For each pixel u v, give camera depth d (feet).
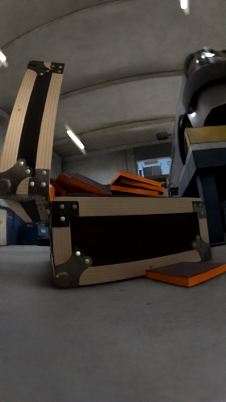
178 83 15.519
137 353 0.289
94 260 0.993
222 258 1.234
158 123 21.603
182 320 0.417
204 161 2.346
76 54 11.539
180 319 0.426
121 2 6.865
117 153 28.083
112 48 11.358
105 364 0.254
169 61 12.768
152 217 1.206
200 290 0.645
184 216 1.318
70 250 0.952
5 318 0.428
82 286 0.940
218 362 0.199
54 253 0.914
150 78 14.171
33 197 0.989
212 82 2.564
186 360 0.234
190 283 0.725
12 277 1.100
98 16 8.280
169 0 6.487
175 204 1.304
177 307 0.521
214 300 0.504
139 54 12.091
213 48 10.647
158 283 0.881
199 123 3.459
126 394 0.165
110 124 22.435
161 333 0.365
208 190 2.380
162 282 0.889
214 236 2.234
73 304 0.637
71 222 0.998
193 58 3.119
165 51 11.679
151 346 0.311
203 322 0.375
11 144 0.954
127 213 1.138
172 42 10.678
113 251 1.048
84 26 8.998
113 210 1.108
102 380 0.203
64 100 16.006
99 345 0.332
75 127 22.206
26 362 0.231
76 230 0.998
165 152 25.982
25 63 11.216
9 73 11.705
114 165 27.759
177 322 0.411
